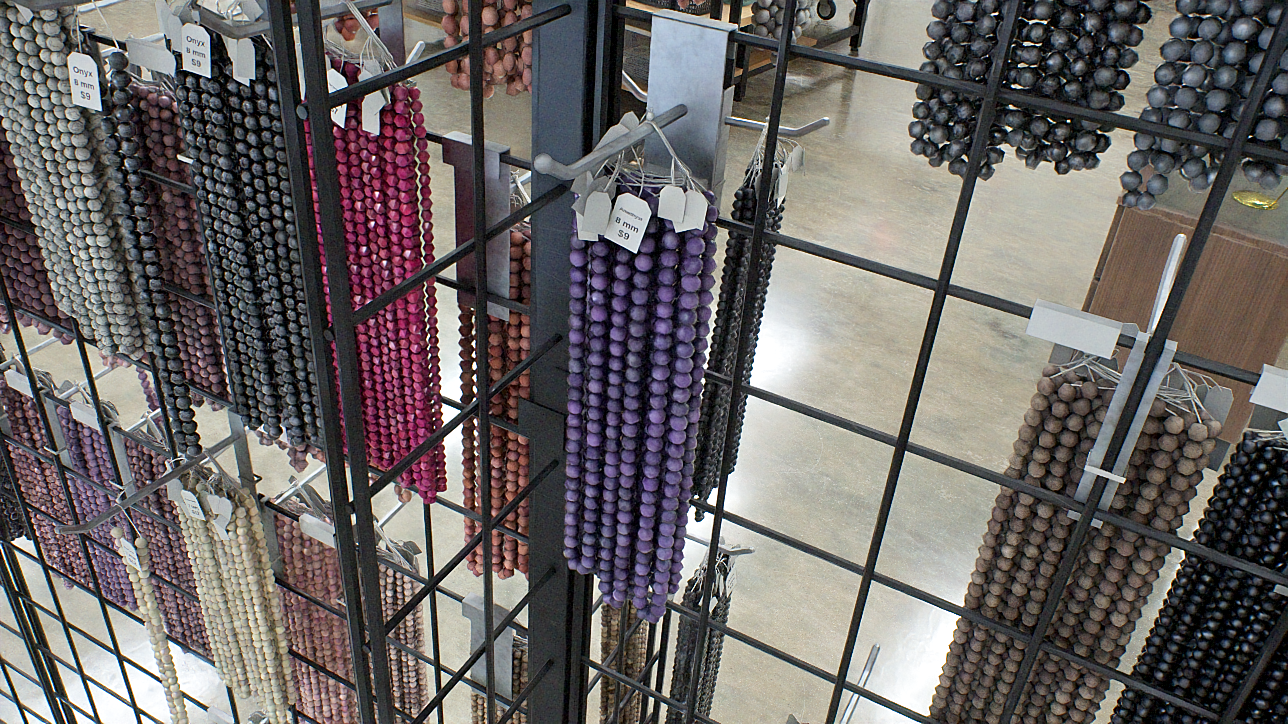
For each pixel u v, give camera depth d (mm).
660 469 476
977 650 490
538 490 547
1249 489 395
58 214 597
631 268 411
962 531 2003
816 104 3966
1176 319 2131
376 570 398
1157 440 410
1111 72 347
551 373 502
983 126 354
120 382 2222
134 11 4370
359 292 497
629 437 452
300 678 843
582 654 622
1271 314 2015
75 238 600
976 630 487
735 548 715
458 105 3710
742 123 561
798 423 2259
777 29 504
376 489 391
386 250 472
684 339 410
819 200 3236
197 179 519
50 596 1722
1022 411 2353
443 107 3684
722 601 767
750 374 674
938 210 3232
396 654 755
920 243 3031
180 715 702
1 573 996
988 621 457
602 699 821
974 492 2103
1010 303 384
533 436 527
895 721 1625
